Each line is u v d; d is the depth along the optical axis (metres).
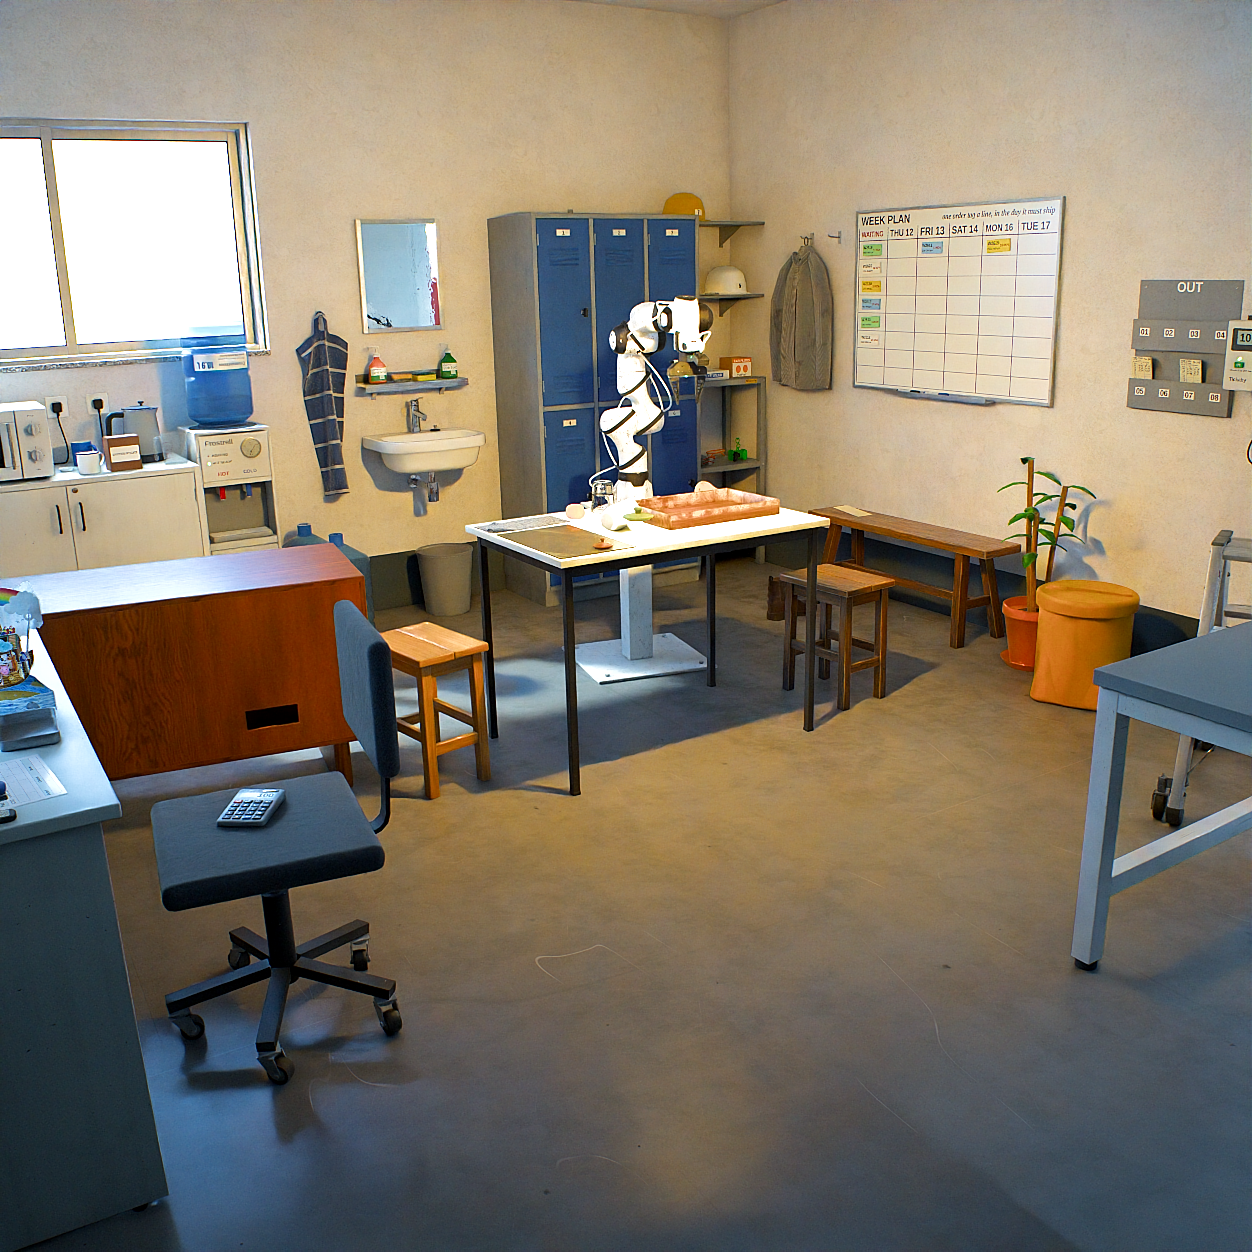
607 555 3.430
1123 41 4.141
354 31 5.011
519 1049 2.406
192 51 4.694
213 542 4.873
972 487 5.131
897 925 2.834
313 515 5.418
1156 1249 1.843
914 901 2.941
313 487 5.388
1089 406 4.550
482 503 5.858
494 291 5.581
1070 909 2.878
